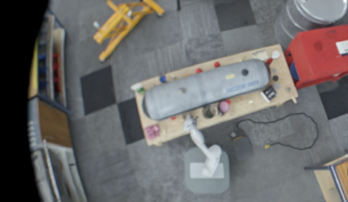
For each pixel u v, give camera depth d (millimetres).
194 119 2116
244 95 2557
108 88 2325
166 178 2504
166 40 2757
